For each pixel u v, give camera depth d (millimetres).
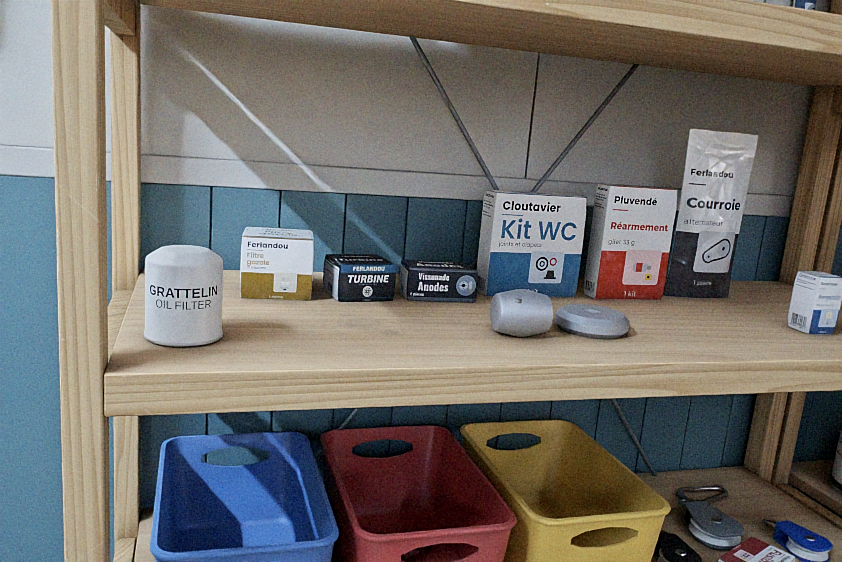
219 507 1081
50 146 994
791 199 1368
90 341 616
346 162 1116
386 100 1112
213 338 729
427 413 1250
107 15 738
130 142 963
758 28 733
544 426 1224
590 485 1150
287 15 954
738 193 1134
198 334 714
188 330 708
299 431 1190
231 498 1084
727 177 1123
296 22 1018
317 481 956
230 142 1061
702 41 879
